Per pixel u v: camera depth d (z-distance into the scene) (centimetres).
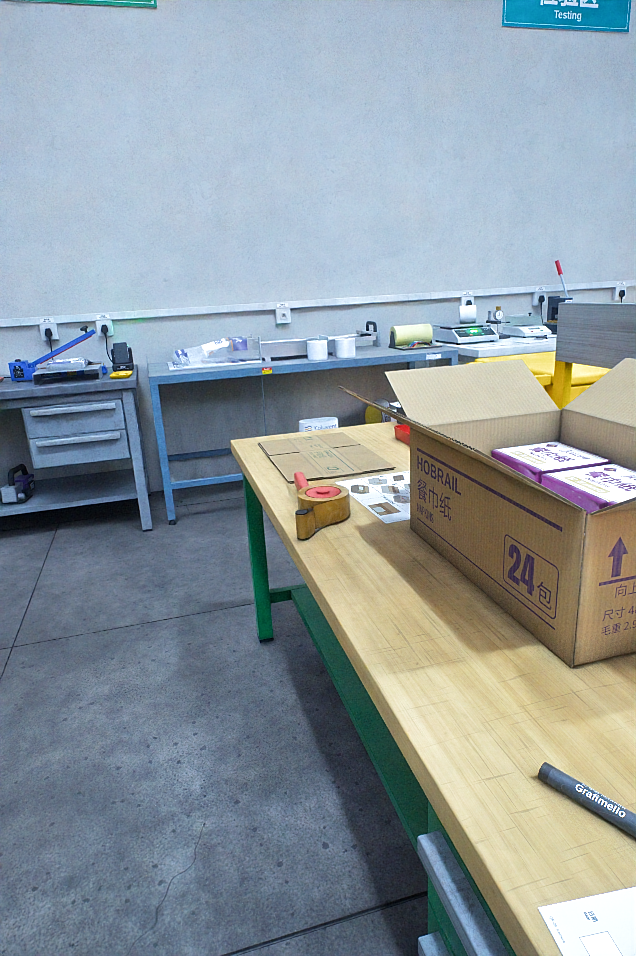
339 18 335.1
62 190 323.0
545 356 201.8
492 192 385.2
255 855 131.7
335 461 162.3
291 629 218.2
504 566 84.8
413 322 395.3
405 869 126.6
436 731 64.2
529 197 392.6
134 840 137.0
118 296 344.5
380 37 343.2
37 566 282.3
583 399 116.3
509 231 395.4
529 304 413.7
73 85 311.4
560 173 393.6
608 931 43.7
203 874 128.1
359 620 86.2
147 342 355.4
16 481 324.3
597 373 165.4
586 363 140.5
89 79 312.5
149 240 340.7
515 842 51.1
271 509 132.5
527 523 77.9
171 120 327.3
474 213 385.9
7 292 329.4
